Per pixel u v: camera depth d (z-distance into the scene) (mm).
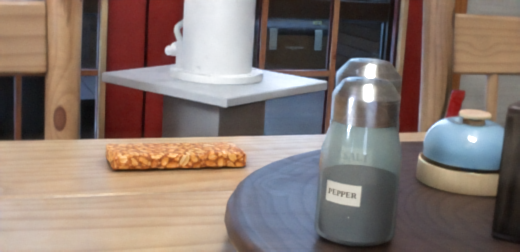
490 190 568
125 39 2288
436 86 1164
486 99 1215
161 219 601
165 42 2327
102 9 2242
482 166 567
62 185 664
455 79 2646
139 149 733
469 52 1185
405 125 2641
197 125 1115
